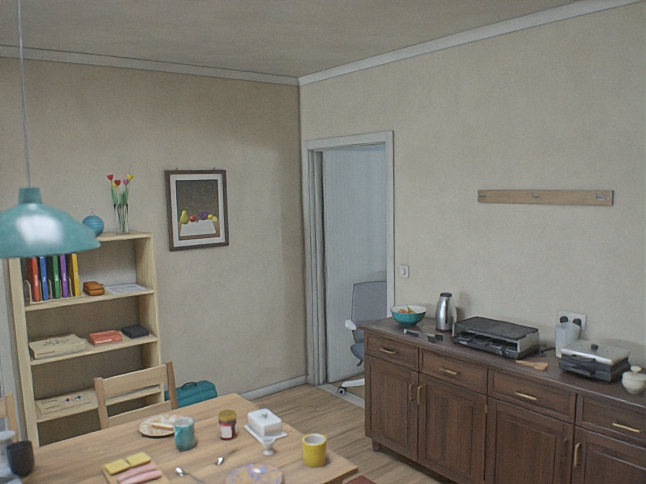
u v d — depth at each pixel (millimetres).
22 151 3160
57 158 3288
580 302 2678
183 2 2431
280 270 4418
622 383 2262
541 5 2558
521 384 2490
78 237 1519
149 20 2680
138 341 3347
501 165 2972
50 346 3081
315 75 4158
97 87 3402
